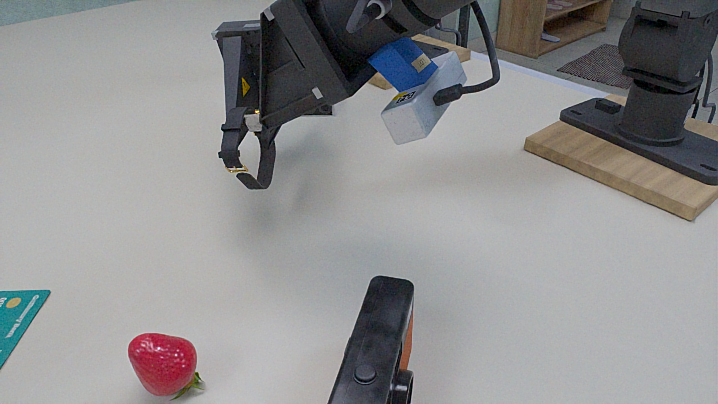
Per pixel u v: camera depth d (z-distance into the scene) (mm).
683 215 490
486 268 444
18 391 355
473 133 646
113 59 908
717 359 361
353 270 446
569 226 488
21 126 697
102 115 719
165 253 472
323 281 436
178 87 795
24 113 731
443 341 381
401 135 336
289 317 404
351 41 335
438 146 621
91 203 541
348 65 359
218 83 804
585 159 554
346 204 527
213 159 610
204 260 462
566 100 718
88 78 836
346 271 445
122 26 1074
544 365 361
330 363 367
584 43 3355
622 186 527
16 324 402
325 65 325
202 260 462
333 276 441
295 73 373
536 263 447
